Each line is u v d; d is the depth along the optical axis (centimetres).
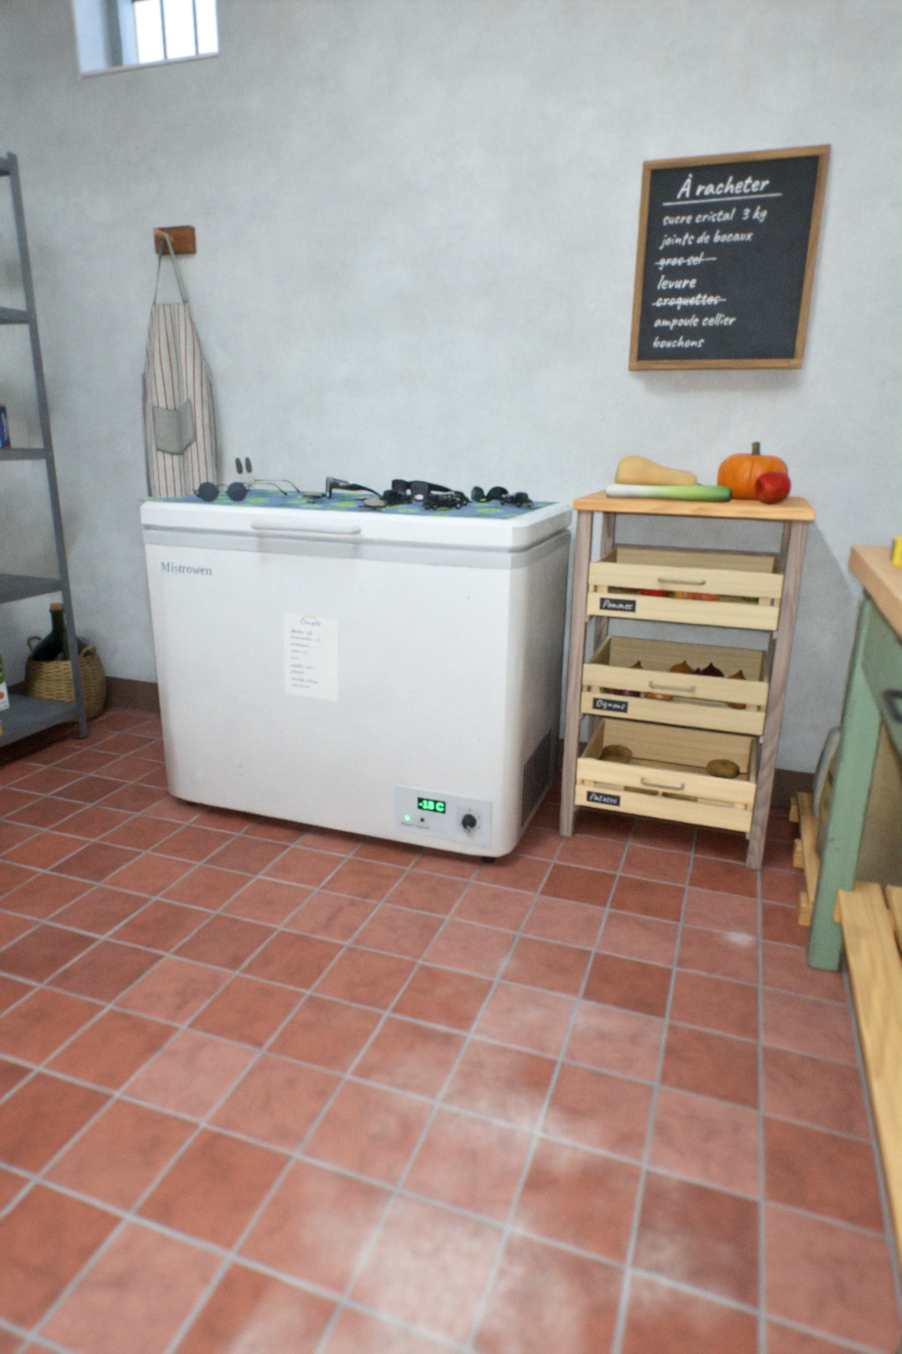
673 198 205.2
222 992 156.4
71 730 290.4
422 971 163.6
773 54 192.2
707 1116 129.7
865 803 154.1
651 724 241.6
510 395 233.8
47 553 307.6
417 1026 148.4
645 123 204.7
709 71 197.3
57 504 260.7
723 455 219.0
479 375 235.3
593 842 216.5
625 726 243.8
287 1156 121.3
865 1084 136.9
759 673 225.2
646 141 205.7
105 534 296.0
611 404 225.2
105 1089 133.2
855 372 203.7
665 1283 104.2
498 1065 139.5
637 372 220.8
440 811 199.3
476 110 217.0
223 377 263.1
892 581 111.6
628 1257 107.4
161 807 232.3
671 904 188.4
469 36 212.9
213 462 263.7
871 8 183.9
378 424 249.6
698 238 205.7
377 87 223.9
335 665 198.9
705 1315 100.3
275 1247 107.7
